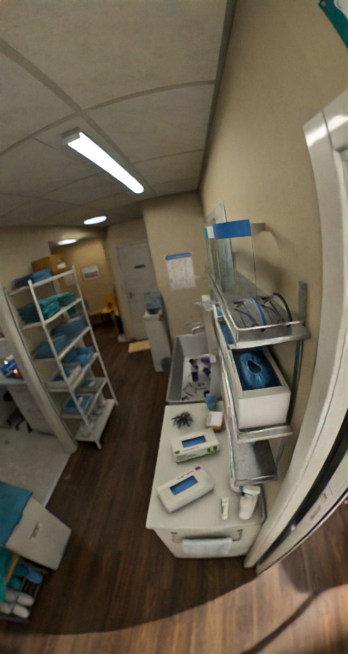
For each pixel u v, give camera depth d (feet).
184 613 2.204
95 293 20.339
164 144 2.947
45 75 0.873
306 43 0.272
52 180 3.358
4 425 8.916
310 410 1.131
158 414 8.727
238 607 2.107
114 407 9.589
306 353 1.265
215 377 4.571
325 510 1.104
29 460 7.024
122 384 11.191
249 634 1.408
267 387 1.690
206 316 6.776
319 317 1.049
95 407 8.403
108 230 13.119
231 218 2.932
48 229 7.535
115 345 15.858
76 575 3.161
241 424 1.605
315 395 1.068
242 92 1.056
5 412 8.855
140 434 7.861
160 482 3.127
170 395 5.360
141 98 1.570
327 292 0.864
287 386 1.494
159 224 7.769
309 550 2.819
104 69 1.011
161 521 2.478
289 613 1.582
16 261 5.857
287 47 0.372
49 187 3.669
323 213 0.741
